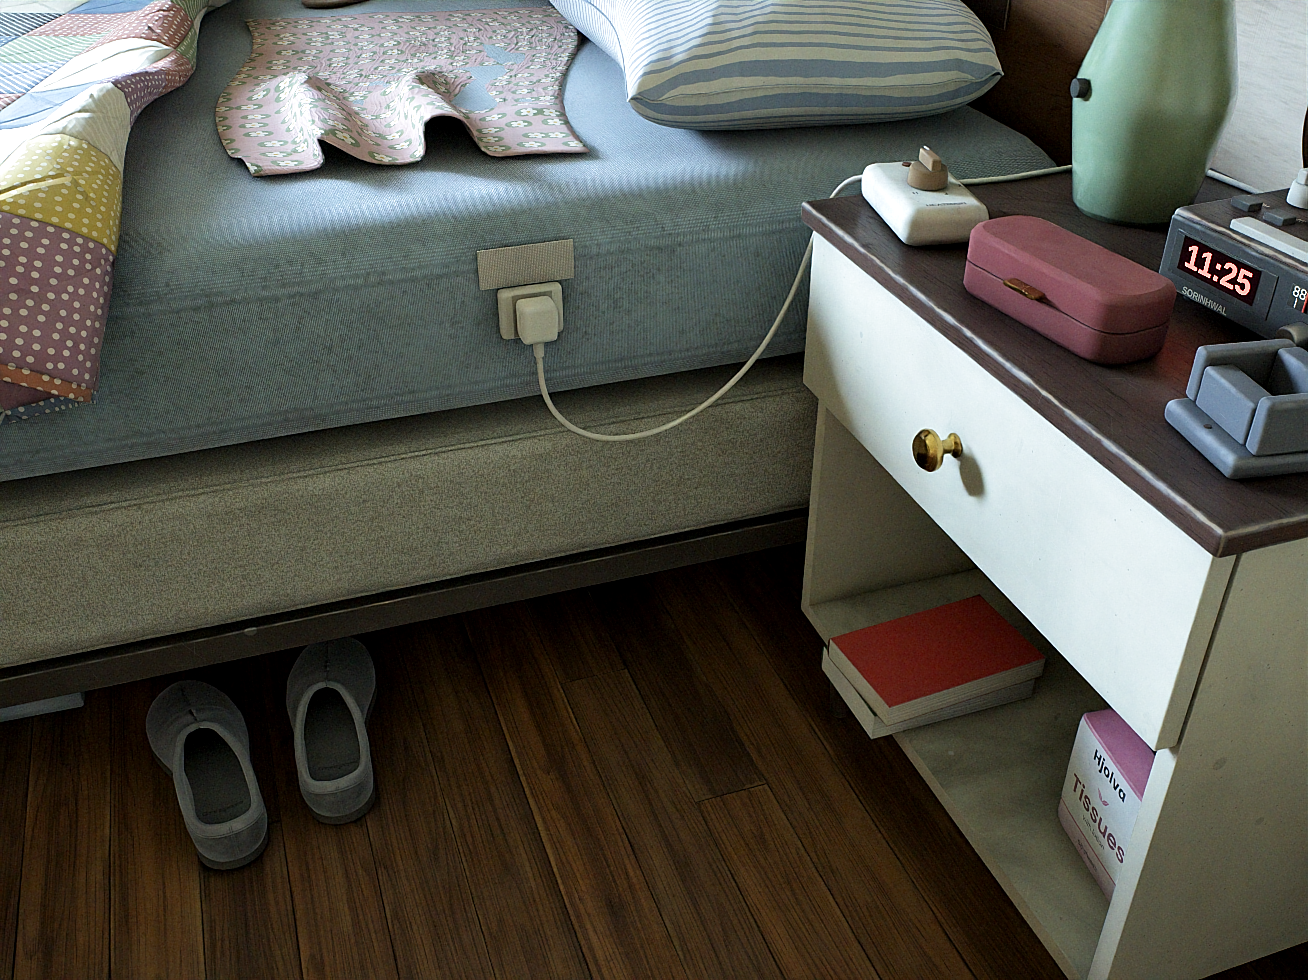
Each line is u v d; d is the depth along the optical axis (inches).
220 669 59.43
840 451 50.39
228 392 44.45
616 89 56.71
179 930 47.18
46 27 60.81
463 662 59.96
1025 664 48.00
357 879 49.21
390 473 48.48
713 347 50.42
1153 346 34.44
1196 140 40.78
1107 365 34.48
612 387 52.60
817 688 58.60
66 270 39.15
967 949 46.70
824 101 49.45
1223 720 32.40
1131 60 40.14
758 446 53.78
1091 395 33.05
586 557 54.36
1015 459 35.75
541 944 46.76
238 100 54.76
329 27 66.21
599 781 53.62
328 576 49.86
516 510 51.26
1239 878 37.14
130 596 47.35
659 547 55.11
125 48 53.65
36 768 54.03
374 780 53.37
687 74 47.53
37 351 38.49
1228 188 46.35
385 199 45.69
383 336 45.33
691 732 56.12
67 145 42.17
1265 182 46.80
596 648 60.88
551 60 60.70
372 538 49.63
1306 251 33.73
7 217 39.14
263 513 47.42
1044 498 34.74
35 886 48.82
